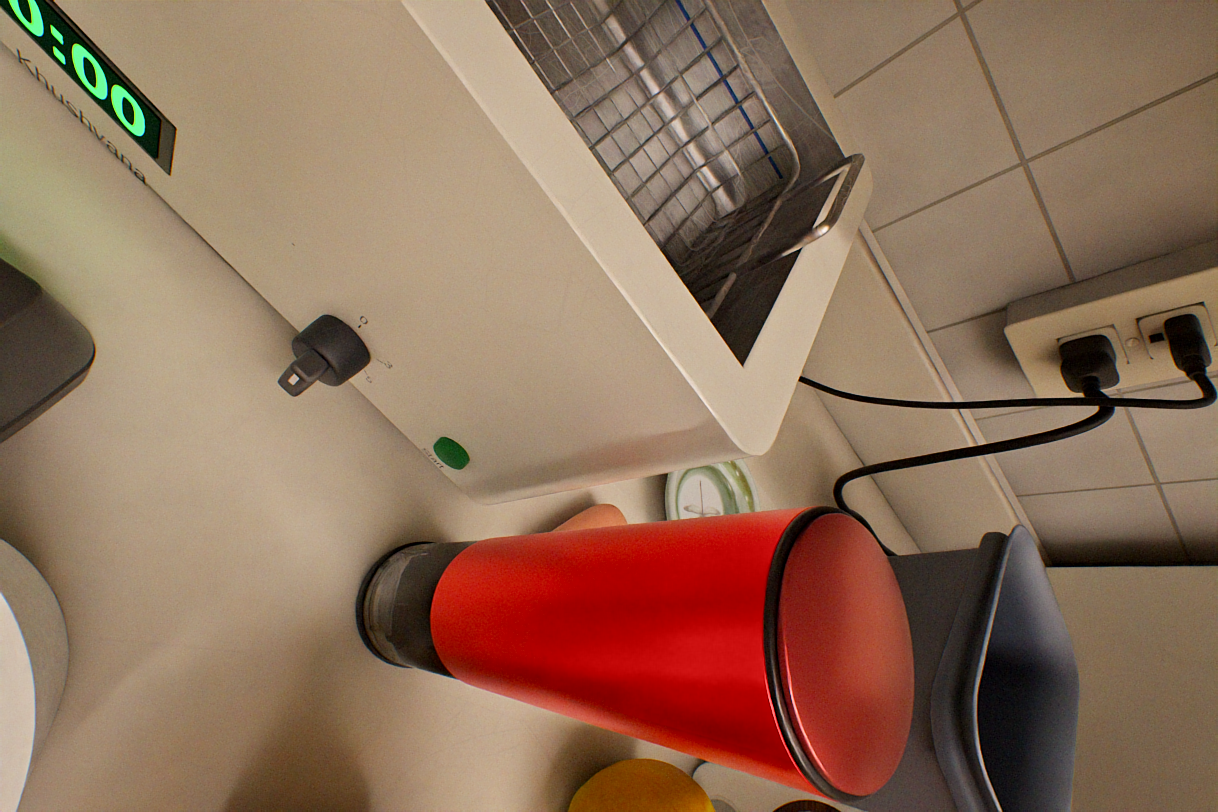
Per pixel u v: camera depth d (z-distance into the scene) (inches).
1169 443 16.52
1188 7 10.88
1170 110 11.93
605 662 4.44
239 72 5.53
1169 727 15.02
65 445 7.21
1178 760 14.46
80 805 6.62
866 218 16.28
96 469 7.36
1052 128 13.02
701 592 3.88
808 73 9.37
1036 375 15.64
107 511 7.34
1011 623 16.34
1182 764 14.36
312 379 7.38
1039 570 15.72
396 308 7.04
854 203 9.45
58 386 6.52
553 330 5.91
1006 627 16.46
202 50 5.57
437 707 9.52
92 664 6.94
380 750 8.81
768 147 10.25
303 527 8.79
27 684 3.92
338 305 7.67
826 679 3.47
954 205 15.01
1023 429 18.39
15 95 7.65
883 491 22.54
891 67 13.67
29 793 6.38
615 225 5.21
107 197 8.07
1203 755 14.25
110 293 7.86
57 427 7.20
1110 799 14.71
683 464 6.50
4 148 7.46
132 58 6.17
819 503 19.30
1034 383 15.82
